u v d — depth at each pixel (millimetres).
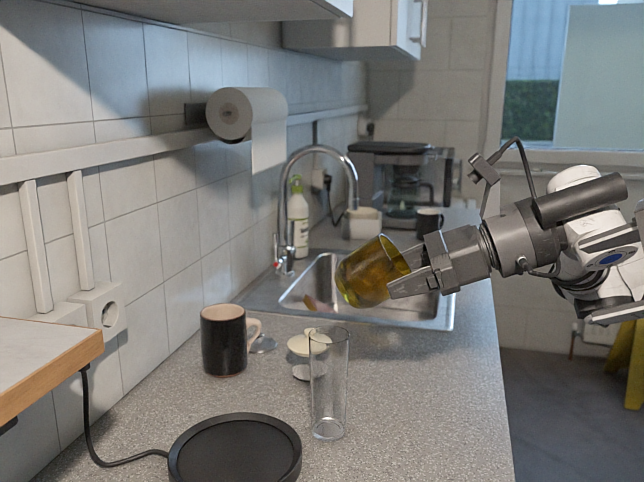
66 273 749
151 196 942
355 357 1036
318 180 1941
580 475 2040
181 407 874
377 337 1119
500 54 2684
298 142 1761
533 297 2940
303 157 1829
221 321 929
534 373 2774
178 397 902
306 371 952
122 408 871
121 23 829
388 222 1976
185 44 1020
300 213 1594
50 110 699
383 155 1930
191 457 730
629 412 2437
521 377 2735
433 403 883
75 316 712
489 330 1151
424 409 867
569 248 667
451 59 2736
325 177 1954
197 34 1062
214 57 1139
